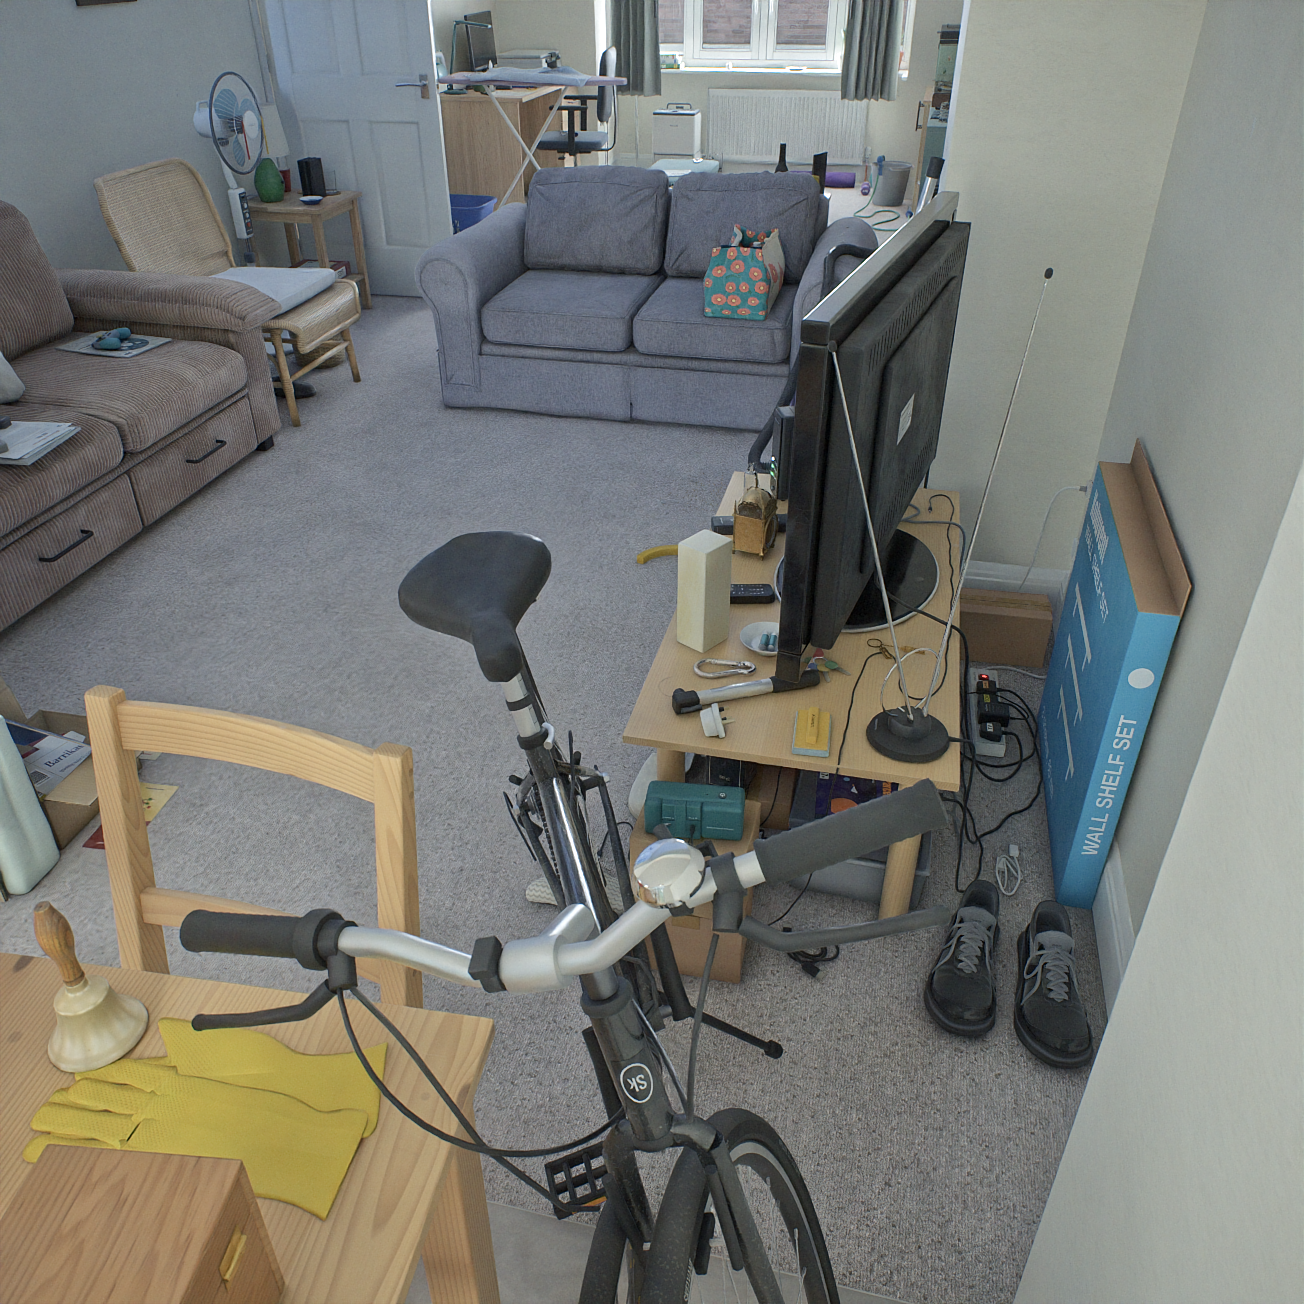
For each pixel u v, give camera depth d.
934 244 2.104
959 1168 1.657
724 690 1.888
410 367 4.801
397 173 5.424
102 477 3.145
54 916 0.903
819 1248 1.318
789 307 4.043
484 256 4.168
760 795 2.270
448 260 4.034
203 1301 0.673
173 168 4.262
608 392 4.175
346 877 2.178
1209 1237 0.727
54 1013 1.006
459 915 2.091
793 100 8.181
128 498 3.261
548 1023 1.880
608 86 7.065
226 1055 0.959
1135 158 2.383
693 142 8.139
